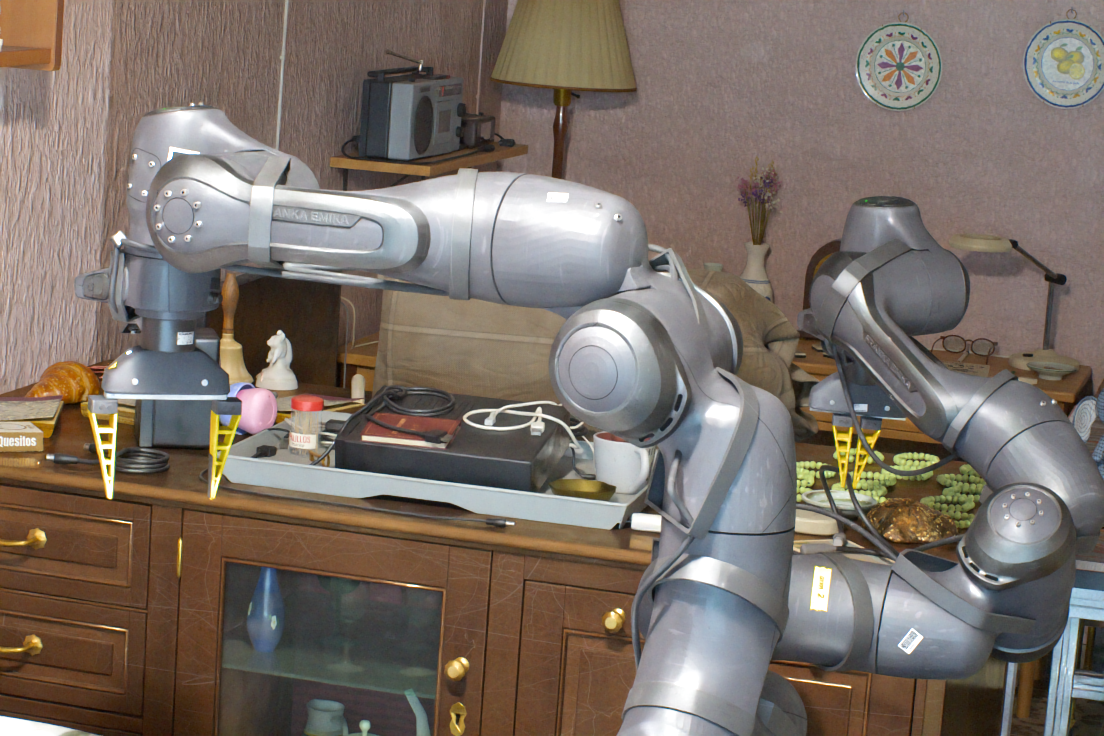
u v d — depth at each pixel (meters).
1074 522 2.901
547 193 2.335
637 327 2.243
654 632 2.314
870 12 6.442
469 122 5.972
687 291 2.362
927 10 6.407
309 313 4.893
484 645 3.376
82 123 4.169
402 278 2.364
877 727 3.260
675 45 6.572
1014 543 2.794
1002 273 6.438
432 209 2.342
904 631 2.815
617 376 2.238
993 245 6.083
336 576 3.415
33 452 3.594
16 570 3.529
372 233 2.339
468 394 3.811
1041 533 2.796
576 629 3.342
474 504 3.430
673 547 2.298
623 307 2.257
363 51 5.711
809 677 3.281
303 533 3.419
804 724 2.418
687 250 6.626
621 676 3.337
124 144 4.619
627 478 3.532
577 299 2.333
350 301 5.802
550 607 3.347
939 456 6.530
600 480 3.550
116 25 4.535
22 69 3.955
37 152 4.032
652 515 3.396
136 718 3.511
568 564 3.335
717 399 2.284
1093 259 6.379
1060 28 6.313
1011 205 6.413
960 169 6.433
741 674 2.280
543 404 3.600
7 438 3.581
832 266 3.083
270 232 2.358
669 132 6.602
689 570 2.275
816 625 2.834
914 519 3.451
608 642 3.340
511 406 3.565
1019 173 6.399
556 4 6.321
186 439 3.677
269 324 4.676
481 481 3.444
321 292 4.951
